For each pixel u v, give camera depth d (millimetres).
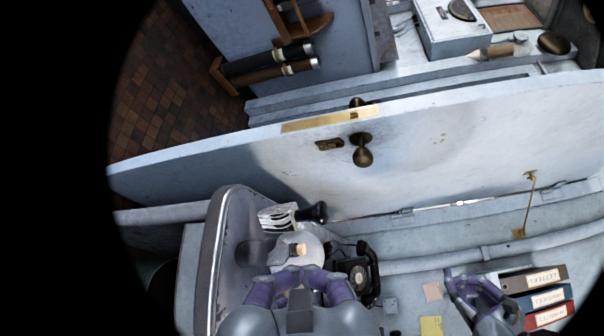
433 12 1573
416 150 580
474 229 1030
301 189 737
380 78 1480
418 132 508
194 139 1100
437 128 501
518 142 596
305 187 725
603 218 871
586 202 975
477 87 441
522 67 1416
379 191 824
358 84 1489
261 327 119
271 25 1211
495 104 444
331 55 1433
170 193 679
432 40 1426
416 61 1610
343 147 533
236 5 1083
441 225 1066
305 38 1309
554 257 902
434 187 843
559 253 905
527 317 649
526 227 988
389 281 992
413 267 940
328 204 901
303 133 470
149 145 841
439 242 1033
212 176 600
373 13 1220
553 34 1315
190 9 1046
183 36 1080
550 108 470
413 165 657
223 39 1237
